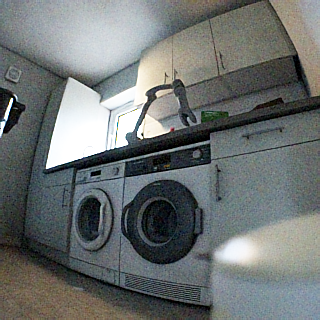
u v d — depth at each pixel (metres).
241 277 0.127
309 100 0.783
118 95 2.742
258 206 0.852
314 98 0.769
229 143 1.021
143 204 1.213
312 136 0.778
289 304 0.089
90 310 0.750
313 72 0.812
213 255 0.194
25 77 2.502
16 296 0.675
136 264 1.167
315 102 0.763
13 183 2.230
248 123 0.991
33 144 2.538
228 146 1.020
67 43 2.354
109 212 1.376
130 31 2.237
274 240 0.128
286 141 0.850
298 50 1.043
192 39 1.757
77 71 2.897
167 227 1.588
